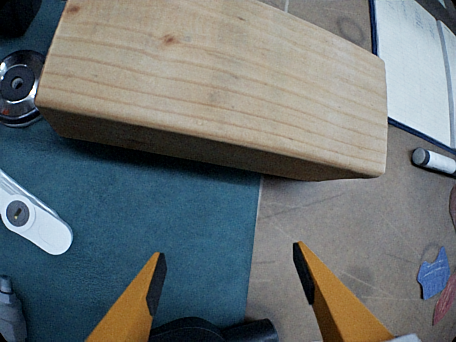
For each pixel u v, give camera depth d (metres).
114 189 0.207
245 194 0.245
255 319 0.243
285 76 0.160
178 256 0.221
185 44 0.140
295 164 0.184
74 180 0.197
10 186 0.167
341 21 0.304
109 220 0.205
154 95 0.134
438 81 0.363
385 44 0.319
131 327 0.088
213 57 0.145
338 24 0.301
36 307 0.179
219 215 0.236
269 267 0.250
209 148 0.170
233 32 0.150
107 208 0.205
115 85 0.127
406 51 0.336
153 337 0.195
